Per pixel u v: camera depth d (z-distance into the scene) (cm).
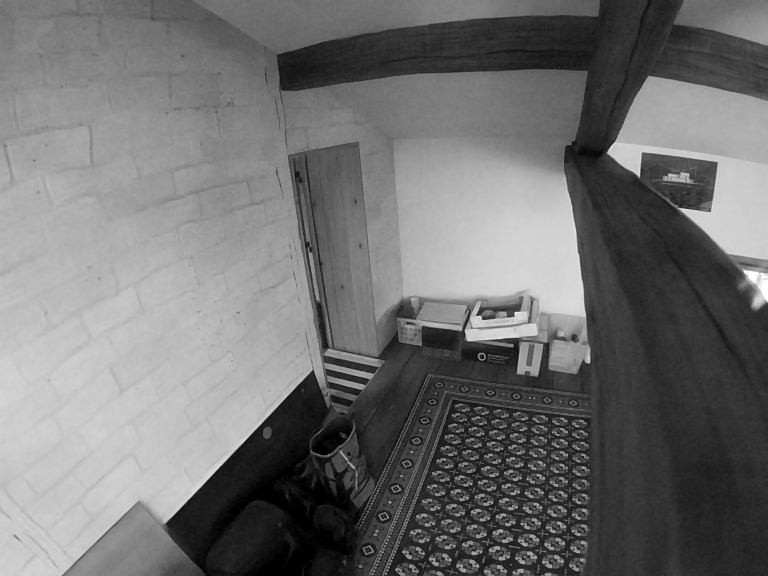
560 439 230.8
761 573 12.1
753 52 84.5
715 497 18.5
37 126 79.5
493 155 289.2
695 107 154.8
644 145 233.3
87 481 104.1
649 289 46.0
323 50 161.0
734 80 94.2
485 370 311.3
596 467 44.5
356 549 170.3
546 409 259.1
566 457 216.1
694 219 236.8
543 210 290.9
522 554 162.0
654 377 31.5
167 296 138.3
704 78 100.7
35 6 64.4
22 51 67.0
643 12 64.8
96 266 108.0
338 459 181.4
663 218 76.1
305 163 286.2
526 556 160.5
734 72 92.8
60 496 93.2
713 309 38.9
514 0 113.2
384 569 164.0
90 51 88.0
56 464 93.2
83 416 104.7
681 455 23.0
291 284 213.7
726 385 27.7
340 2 126.5
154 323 133.0
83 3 78.7
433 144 305.9
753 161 193.8
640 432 30.0
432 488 209.8
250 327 186.2
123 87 103.8
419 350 347.6
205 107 140.2
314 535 185.2
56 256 93.6
